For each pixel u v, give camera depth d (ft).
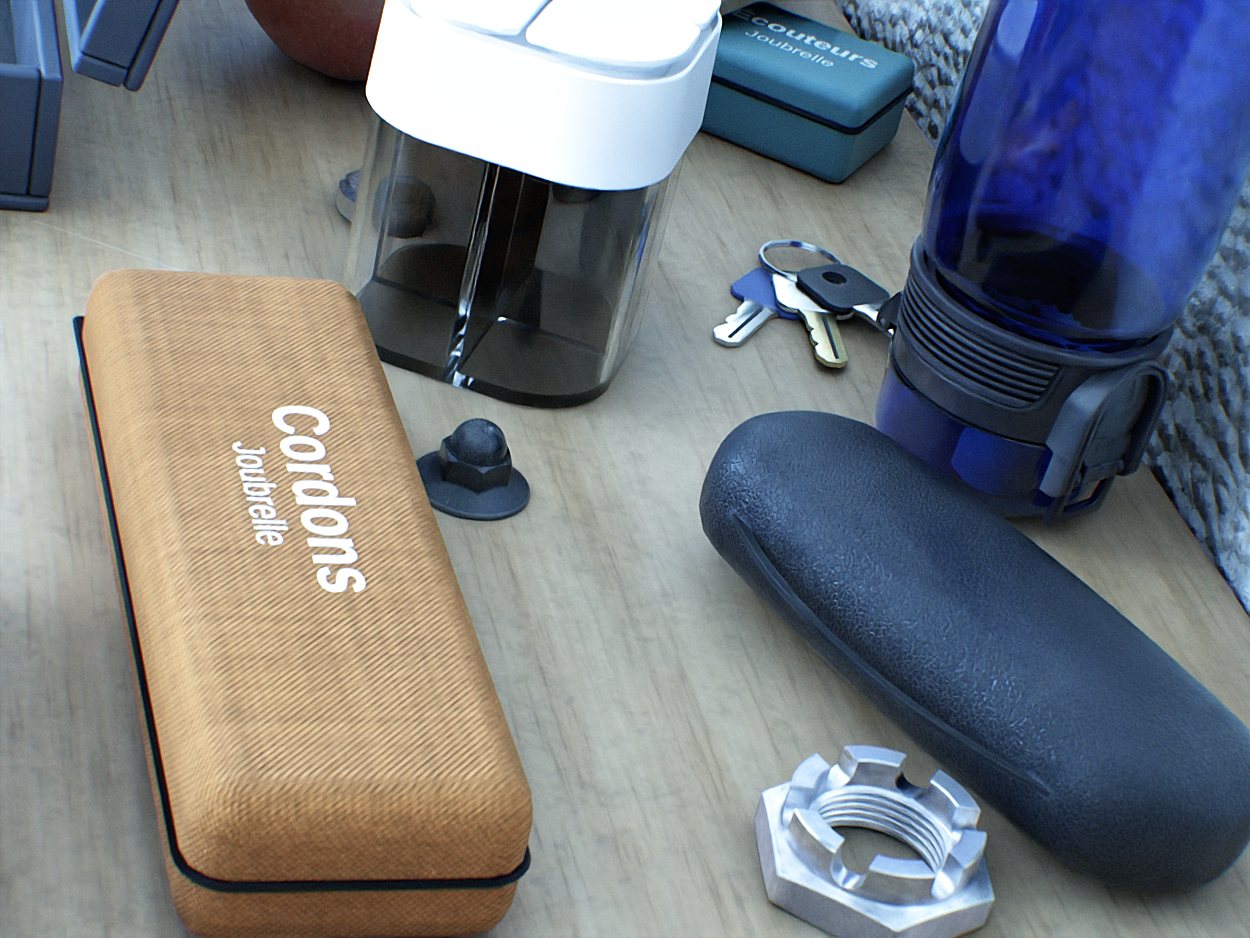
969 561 2.006
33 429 2.138
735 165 2.816
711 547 2.198
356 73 2.734
